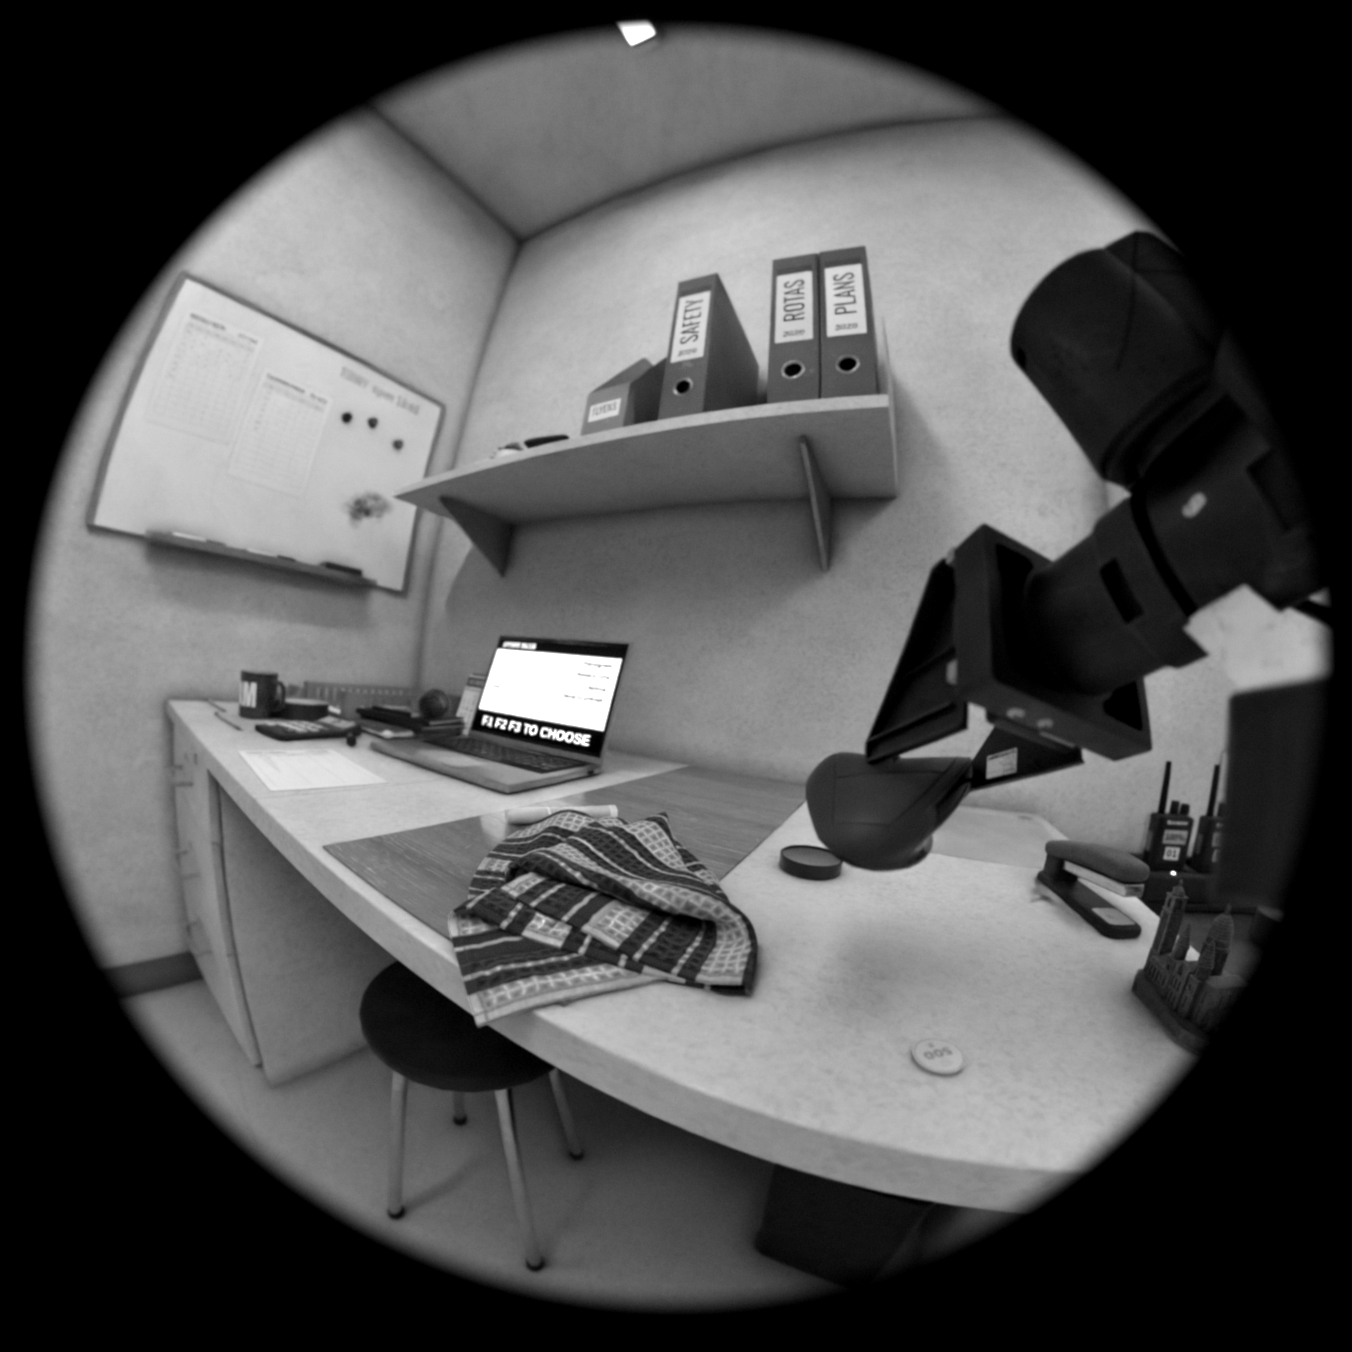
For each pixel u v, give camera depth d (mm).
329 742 672
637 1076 160
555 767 696
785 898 347
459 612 1296
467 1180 492
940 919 307
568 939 241
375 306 1014
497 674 905
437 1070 370
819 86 726
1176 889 180
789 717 865
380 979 495
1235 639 77
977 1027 178
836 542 848
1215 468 76
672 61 697
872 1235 338
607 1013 193
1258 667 68
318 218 769
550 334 1253
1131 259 80
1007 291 697
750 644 909
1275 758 51
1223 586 81
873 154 825
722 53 663
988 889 360
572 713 809
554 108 846
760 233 961
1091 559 123
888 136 804
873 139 824
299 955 645
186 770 637
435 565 1372
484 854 361
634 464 805
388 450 1161
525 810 453
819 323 587
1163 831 410
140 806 654
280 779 435
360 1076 652
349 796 440
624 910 274
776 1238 401
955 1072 147
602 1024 184
